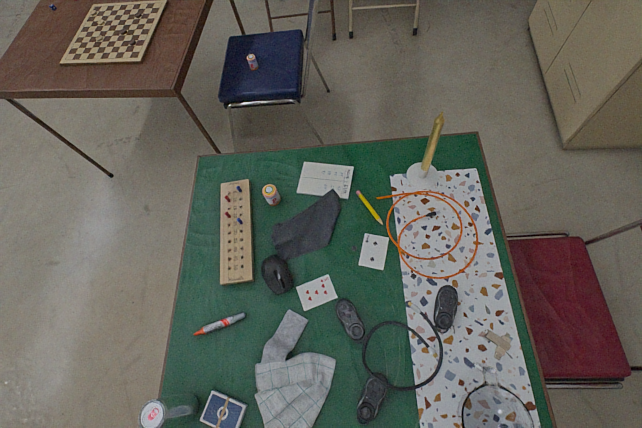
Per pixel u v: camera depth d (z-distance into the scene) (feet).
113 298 5.483
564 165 5.425
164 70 4.101
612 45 4.337
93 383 4.963
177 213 6.003
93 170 6.677
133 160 6.650
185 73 4.191
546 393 2.255
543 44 5.995
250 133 6.548
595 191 5.182
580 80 4.974
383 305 2.624
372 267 2.757
